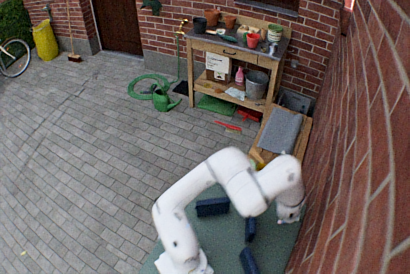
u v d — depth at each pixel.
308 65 2.187
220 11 2.237
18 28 3.695
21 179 2.178
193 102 2.709
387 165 0.294
